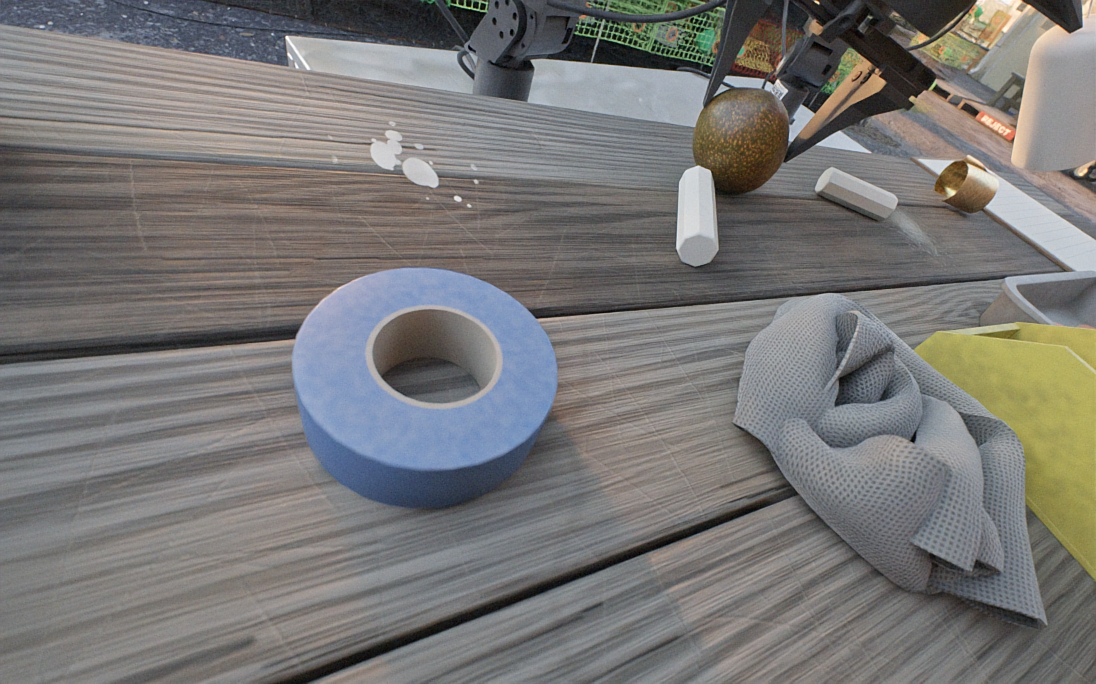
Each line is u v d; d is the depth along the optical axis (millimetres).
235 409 167
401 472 144
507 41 452
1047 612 223
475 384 206
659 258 315
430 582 152
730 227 375
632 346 252
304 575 143
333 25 2247
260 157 256
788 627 179
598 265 289
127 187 215
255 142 263
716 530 197
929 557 196
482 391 168
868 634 188
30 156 210
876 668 180
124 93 255
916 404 226
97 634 121
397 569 151
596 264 289
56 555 128
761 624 177
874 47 324
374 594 145
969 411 253
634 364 244
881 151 3928
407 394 192
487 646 145
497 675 142
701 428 230
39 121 224
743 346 282
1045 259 581
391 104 334
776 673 167
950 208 604
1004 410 274
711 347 272
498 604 163
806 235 410
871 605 196
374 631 139
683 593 175
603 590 167
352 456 144
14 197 194
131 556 133
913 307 385
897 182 595
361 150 289
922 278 428
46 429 146
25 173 203
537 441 197
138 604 127
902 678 180
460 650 143
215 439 159
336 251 230
